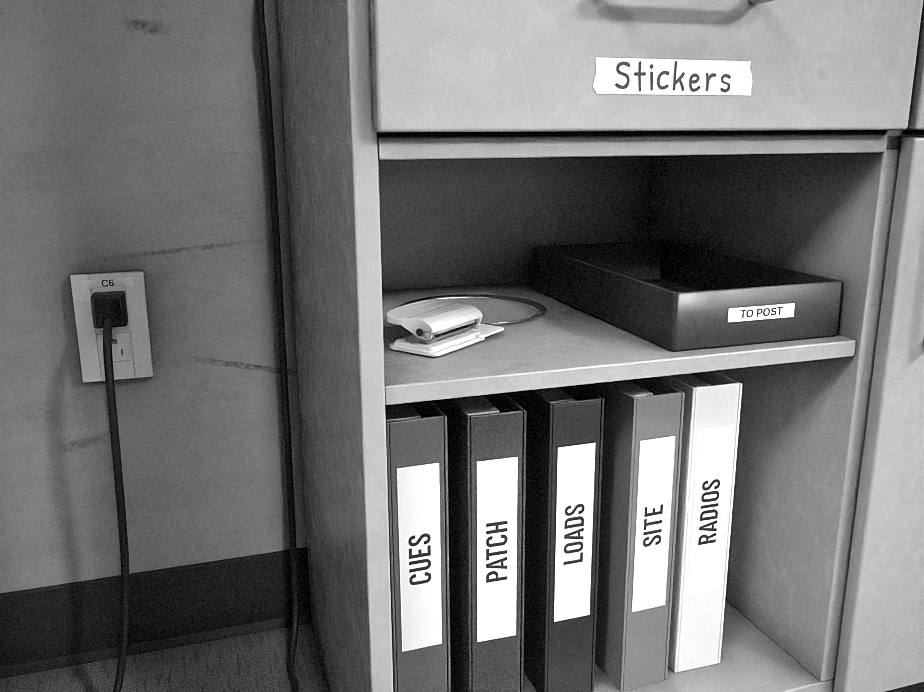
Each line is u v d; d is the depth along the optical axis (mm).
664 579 789
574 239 1027
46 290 876
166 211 895
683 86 600
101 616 974
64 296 883
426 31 536
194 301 926
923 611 812
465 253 987
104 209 875
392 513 693
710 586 819
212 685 938
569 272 872
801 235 792
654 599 791
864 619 789
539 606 779
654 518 768
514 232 1000
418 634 728
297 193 841
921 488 771
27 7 812
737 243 885
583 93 578
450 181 961
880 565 778
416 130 549
